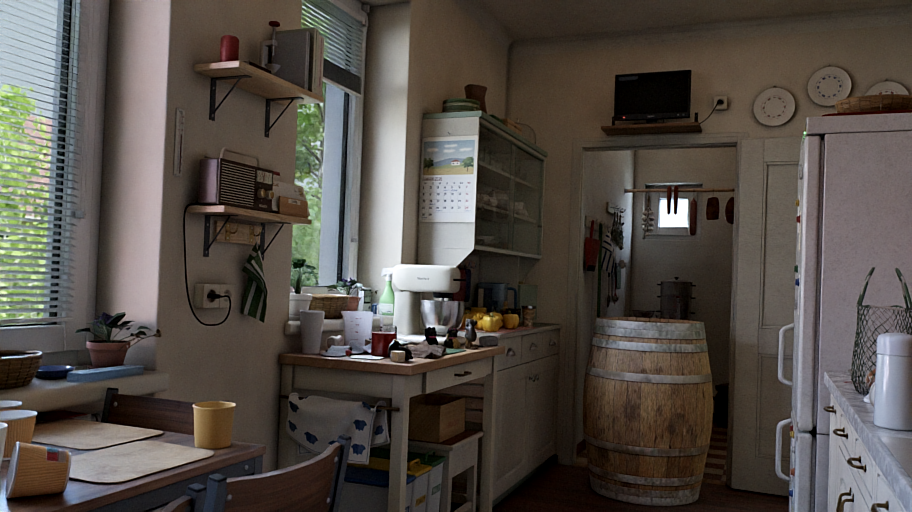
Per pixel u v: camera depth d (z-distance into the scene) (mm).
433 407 3118
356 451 2548
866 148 2607
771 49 4359
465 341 3363
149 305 2182
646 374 3896
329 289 3420
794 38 4315
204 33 2318
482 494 3373
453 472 3107
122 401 1905
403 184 3615
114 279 2236
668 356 3906
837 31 4231
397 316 3399
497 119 4172
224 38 2254
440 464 2989
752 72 4394
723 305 6487
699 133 4496
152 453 1535
